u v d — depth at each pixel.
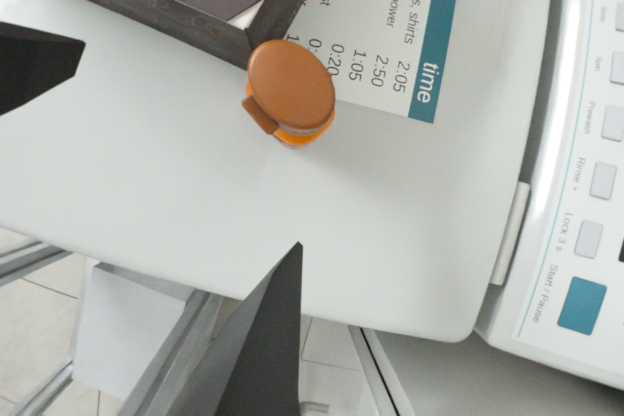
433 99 0.203
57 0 0.190
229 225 0.206
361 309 0.214
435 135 0.205
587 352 0.198
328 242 0.209
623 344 0.187
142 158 0.200
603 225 0.201
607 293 0.196
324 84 0.118
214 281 0.210
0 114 0.080
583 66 0.210
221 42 0.154
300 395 1.002
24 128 0.196
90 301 0.796
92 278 0.793
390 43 0.200
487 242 0.214
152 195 0.203
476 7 0.201
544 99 0.232
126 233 0.205
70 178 0.200
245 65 0.181
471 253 0.213
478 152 0.208
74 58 0.089
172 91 0.198
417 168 0.206
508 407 0.314
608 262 0.197
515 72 0.207
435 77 0.202
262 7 0.123
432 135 0.205
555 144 0.220
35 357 1.053
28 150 0.197
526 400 0.332
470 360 0.414
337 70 0.200
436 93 0.203
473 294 0.216
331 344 0.558
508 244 0.222
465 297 0.216
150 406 0.357
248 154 0.202
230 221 0.206
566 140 0.216
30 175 0.199
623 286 0.191
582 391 0.366
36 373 1.057
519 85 0.208
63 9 0.190
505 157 0.211
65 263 1.036
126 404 0.344
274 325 0.062
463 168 0.208
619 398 0.354
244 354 0.053
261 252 0.208
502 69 0.206
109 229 0.204
